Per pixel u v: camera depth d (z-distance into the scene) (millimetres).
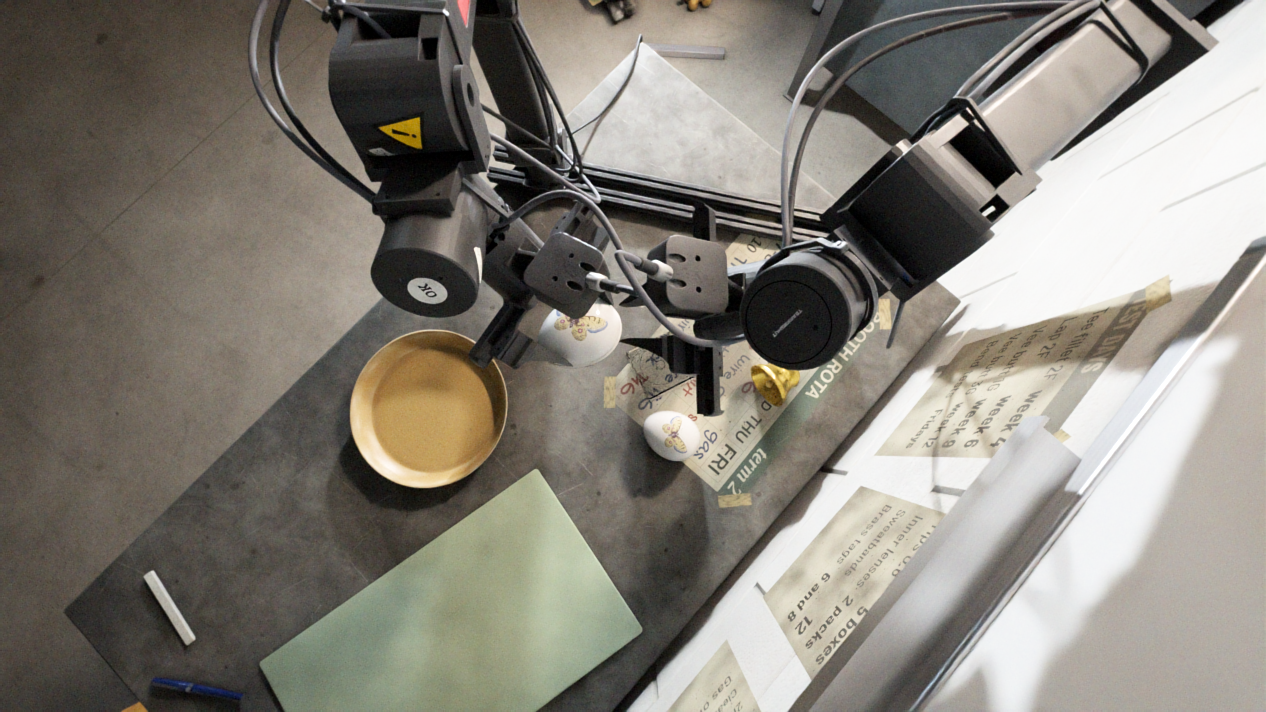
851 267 276
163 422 1541
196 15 1751
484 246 326
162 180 1660
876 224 289
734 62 1698
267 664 720
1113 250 552
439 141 286
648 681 730
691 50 1679
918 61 1310
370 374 764
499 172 811
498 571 735
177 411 1545
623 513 747
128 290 1605
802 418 764
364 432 754
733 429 763
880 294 272
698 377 391
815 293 259
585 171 807
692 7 1708
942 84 1311
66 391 1559
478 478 758
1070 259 624
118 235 1633
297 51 1725
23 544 1492
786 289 267
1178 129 651
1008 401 494
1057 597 284
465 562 738
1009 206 261
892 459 616
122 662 725
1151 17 325
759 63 1697
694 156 831
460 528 745
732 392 771
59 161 1675
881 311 787
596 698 710
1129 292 469
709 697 542
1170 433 303
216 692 707
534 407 773
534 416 771
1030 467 338
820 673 322
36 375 1568
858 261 261
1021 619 292
